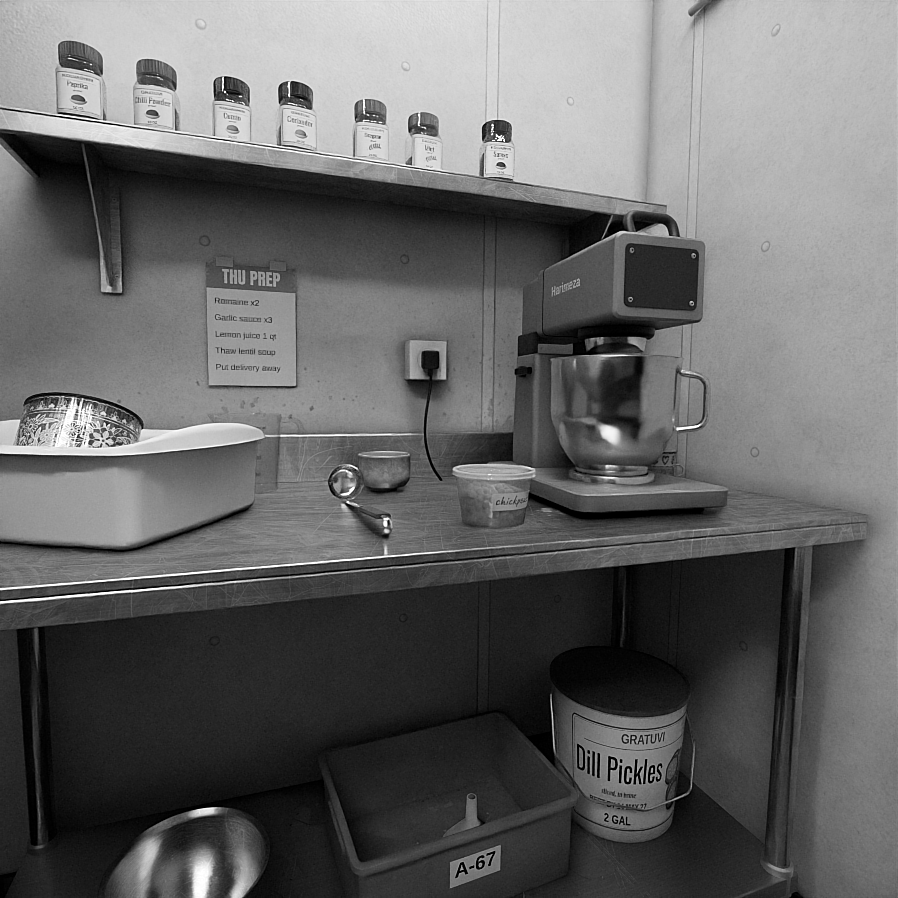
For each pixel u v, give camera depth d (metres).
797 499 1.040
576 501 0.834
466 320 1.288
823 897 0.999
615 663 1.189
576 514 0.870
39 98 0.988
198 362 1.109
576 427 0.915
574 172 1.348
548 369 1.121
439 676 1.338
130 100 1.035
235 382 1.130
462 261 1.273
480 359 1.307
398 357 1.242
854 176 0.929
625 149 1.389
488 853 0.896
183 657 1.144
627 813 1.032
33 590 0.520
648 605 1.441
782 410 1.066
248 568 0.583
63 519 0.635
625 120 1.382
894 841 0.885
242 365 1.132
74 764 1.093
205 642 1.156
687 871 0.978
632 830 1.037
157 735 1.140
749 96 1.121
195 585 0.567
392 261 1.220
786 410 1.058
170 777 1.155
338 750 1.074
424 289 1.249
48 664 1.065
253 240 1.125
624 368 0.866
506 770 1.175
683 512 0.893
